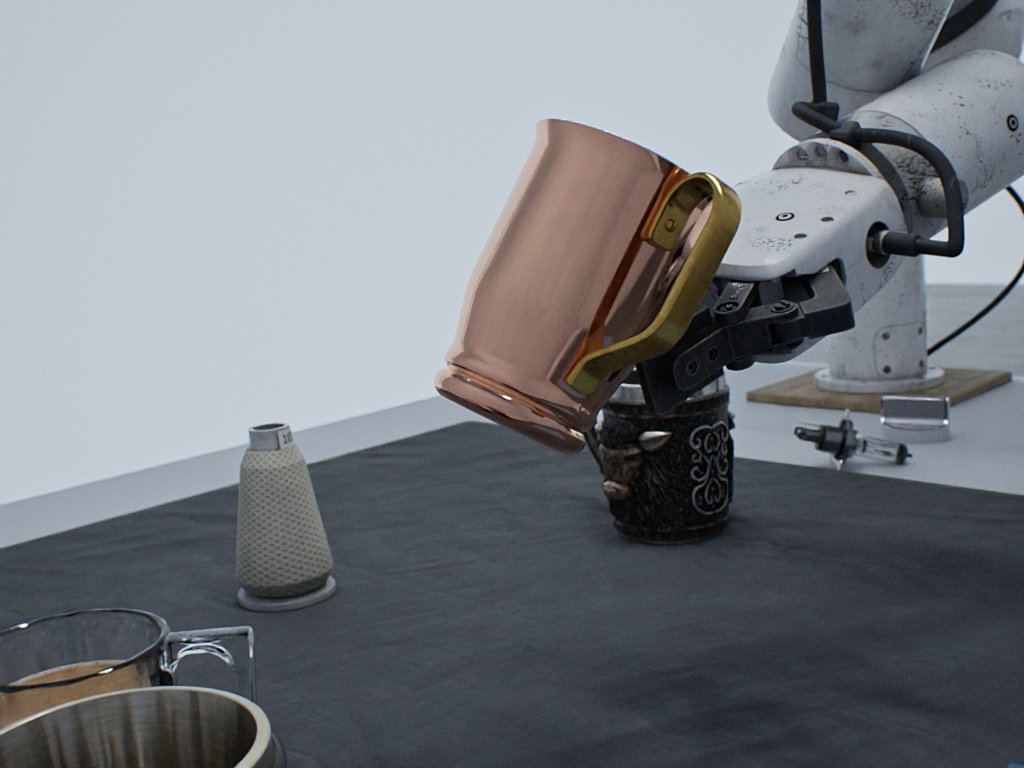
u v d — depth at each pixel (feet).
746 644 2.122
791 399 4.010
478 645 2.215
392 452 3.810
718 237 1.471
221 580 2.703
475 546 2.796
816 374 4.167
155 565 2.852
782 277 1.860
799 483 3.092
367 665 2.167
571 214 1.553
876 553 2.528
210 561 2.848
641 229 1.555
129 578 2.771
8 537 3.209
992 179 2.005
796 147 1.953
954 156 1.931
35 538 3.167
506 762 1.773
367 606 2.464
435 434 4.019
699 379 1.627
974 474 3.054
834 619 2.200
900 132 1.827
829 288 1.666
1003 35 3.525
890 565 2.451
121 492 3.596
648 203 1.554
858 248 1.764
